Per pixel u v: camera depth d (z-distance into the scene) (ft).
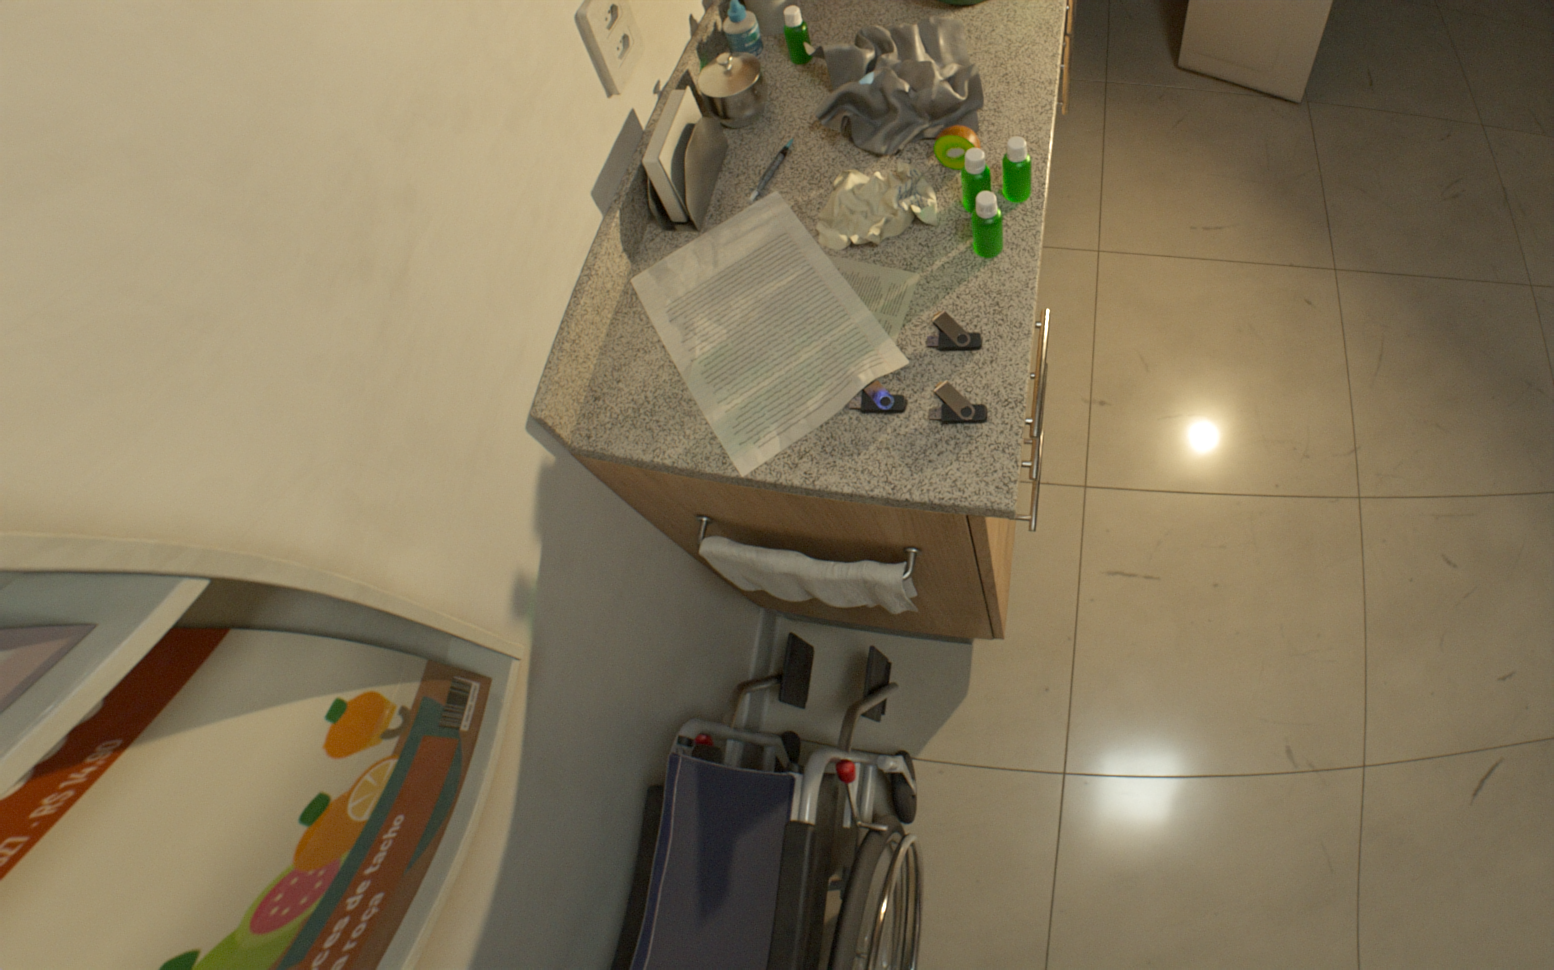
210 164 1.162
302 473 1.372
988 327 2.893
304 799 1.266
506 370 2.256
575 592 2.618
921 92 3.261
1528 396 5.971
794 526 2.957
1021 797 4.369
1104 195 7.055
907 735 4.585
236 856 1.187
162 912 1.121
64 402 1.019
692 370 2.760
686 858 1.959
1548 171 7.406
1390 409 5.932
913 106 3.296
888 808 4.288
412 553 1.719
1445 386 6.038
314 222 1.397
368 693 1.388
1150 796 4.370
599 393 2.692
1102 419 5.888
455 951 1.792
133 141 1.062
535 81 2.304
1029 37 3.767
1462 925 3.712
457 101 1.908
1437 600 5.058
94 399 1.045
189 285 1.143
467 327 2.042
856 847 3.425
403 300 1.736
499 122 2.135
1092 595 5.157
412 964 1.396
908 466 2.594
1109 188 7.100
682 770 2.079
